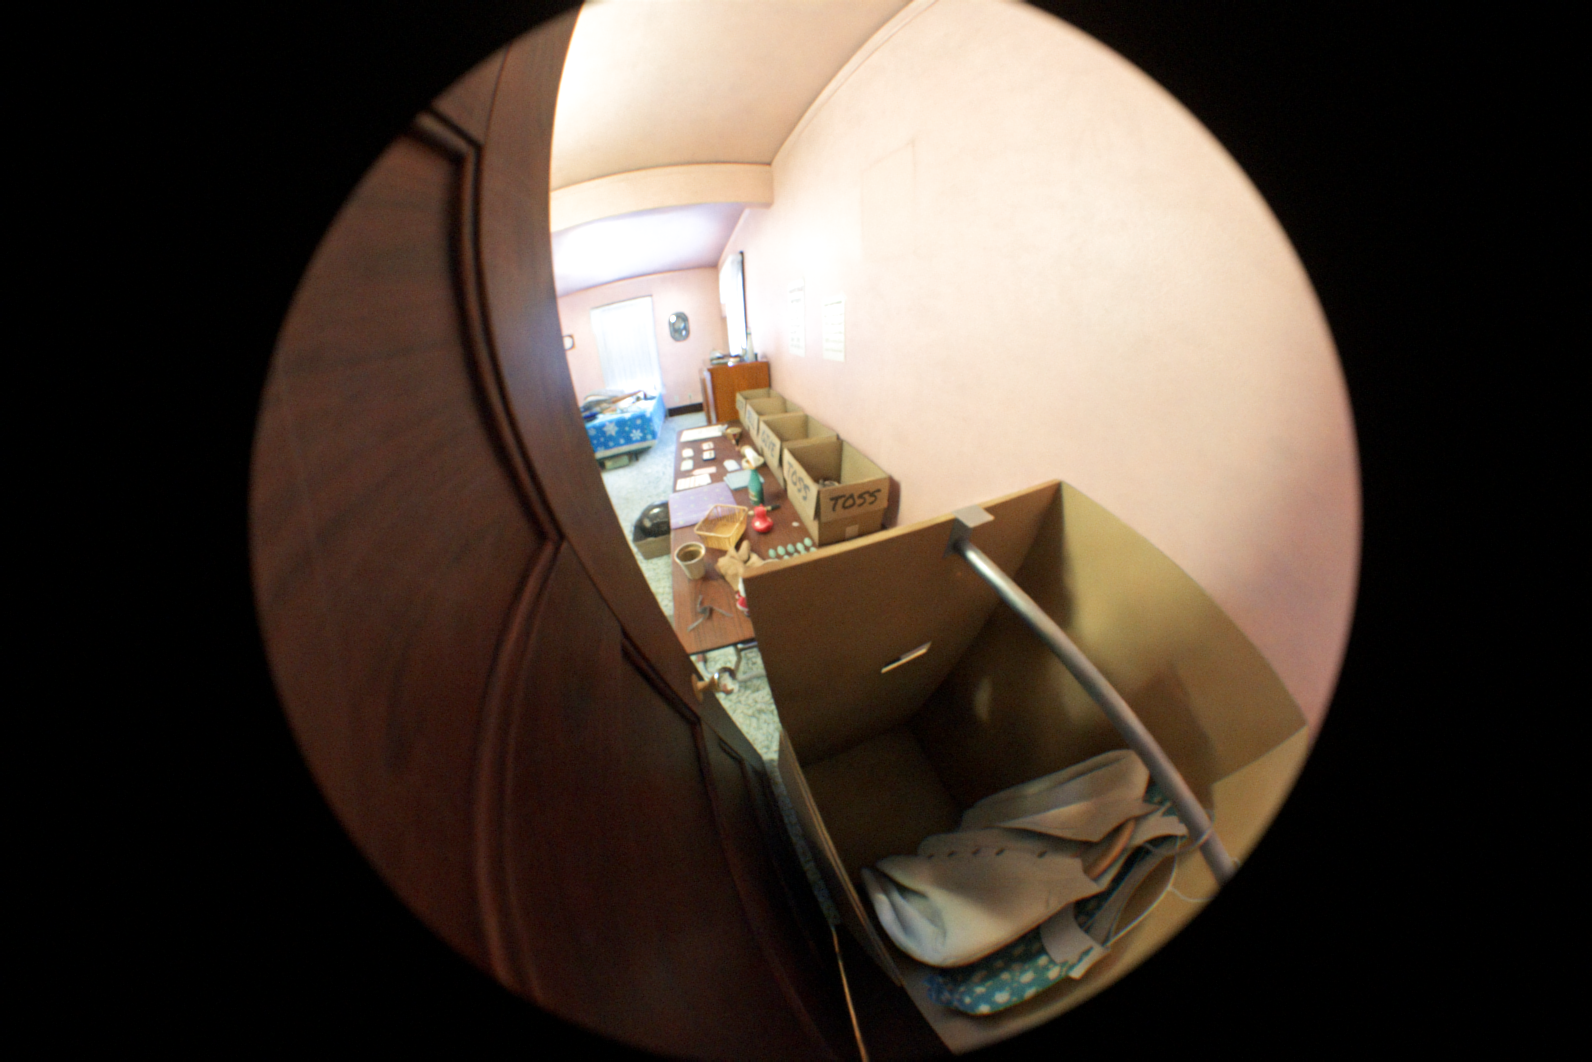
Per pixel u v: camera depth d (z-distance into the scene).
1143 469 0.278
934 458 0.785
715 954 0.063
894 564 0.318
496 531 0.103
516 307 0.101
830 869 0.331
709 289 3.989
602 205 0.911
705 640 0.705
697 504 1.217
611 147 0.563
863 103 0.378
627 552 0.289
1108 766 0.219
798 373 1.629
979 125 0.215
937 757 0.878
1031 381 0.444
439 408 0.063
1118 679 0.290
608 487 2.937
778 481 1.363
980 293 0.471
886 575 0.324
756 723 1.138
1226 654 0.112
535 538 0.140
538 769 0.066
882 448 1.026
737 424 2.085
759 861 0.305
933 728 0.893
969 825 0.475
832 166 0.680
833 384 1.258
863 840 0.700
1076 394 0.364
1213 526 0.170
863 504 0.947
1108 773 0.207
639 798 0.140
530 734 0.073
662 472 3.161
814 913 0.383
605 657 0.173
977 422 0.608
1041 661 0.463
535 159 0.057
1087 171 0.132
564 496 0.169
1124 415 0.290
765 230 1.516
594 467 0.235
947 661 0.682
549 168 0.077
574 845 0.055
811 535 1.043
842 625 0.352
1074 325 0.318
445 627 0.057
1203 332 0.118
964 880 0.213
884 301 0.773
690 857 0.147
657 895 0.080
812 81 0.372
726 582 0.871
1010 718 0.543
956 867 0.260
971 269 0.462
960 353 0.590
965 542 0.331
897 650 0.476
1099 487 0.364
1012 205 0.295
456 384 0.072
